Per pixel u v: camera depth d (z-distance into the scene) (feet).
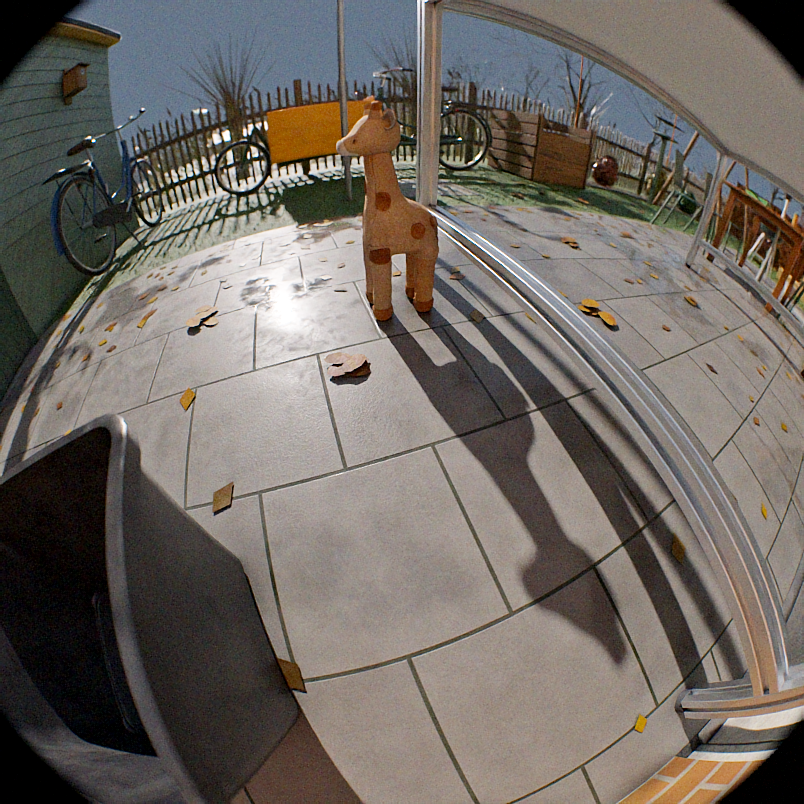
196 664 0.458
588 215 5.531
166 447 1.670
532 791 0.473
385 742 0.738
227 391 1.991
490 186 6.532
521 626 1.080
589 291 2.968
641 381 1.045
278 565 1.270
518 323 2.488
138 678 0.240
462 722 0.798
